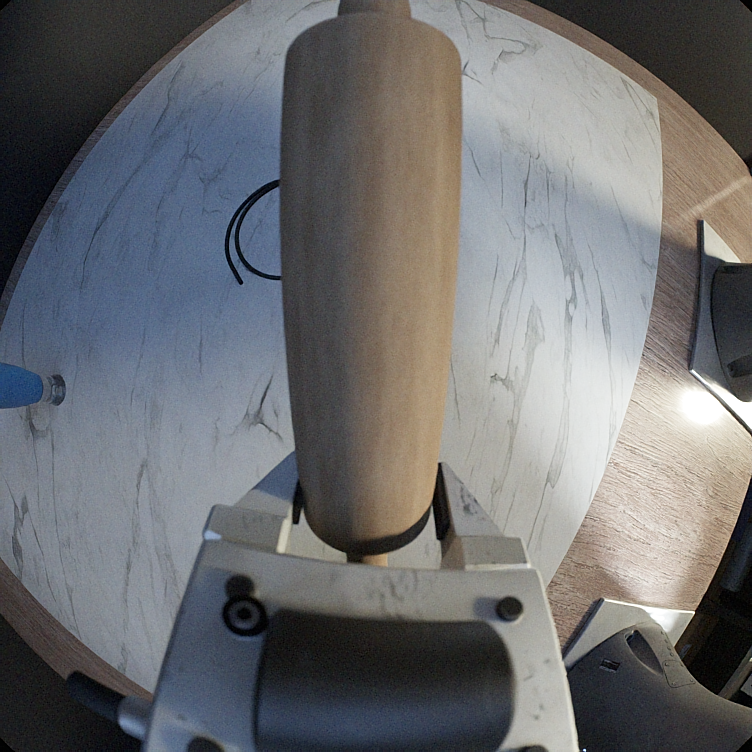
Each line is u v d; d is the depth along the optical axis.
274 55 0.386
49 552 0.316
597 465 0.353
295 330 0.076
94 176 0.362
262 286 0.356
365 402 0.075
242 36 0.391
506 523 0.345
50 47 0.163
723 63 0.237
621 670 0.265
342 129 0.054
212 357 0.348
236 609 0.051
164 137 0.369
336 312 0.069
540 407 0.356
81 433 0.335
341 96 0.052
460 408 0.353
